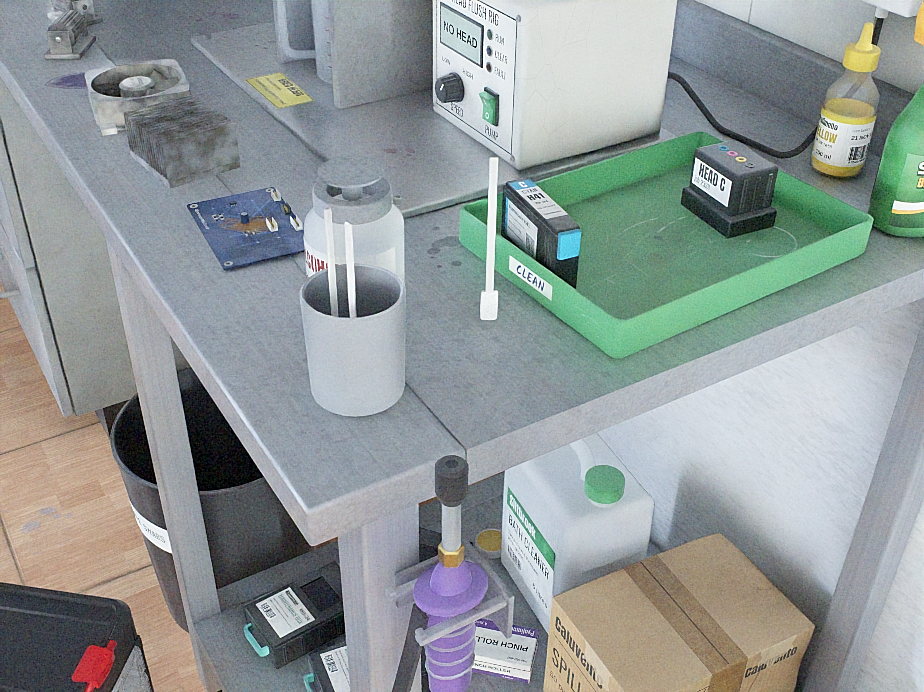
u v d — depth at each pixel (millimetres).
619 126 953
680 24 1145
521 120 893
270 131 1001
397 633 711
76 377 1835
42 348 1828
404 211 864
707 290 731
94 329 1806
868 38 875
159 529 1459
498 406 675
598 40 889
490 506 1595
